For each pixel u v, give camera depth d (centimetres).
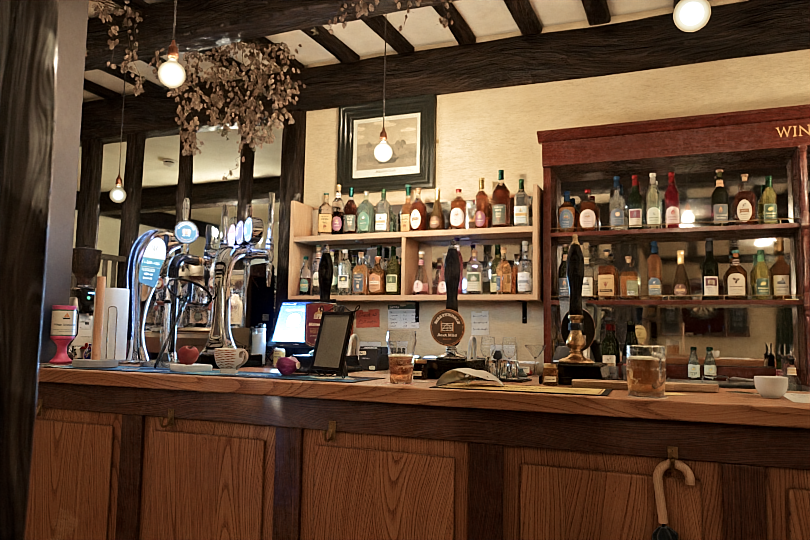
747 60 347.8
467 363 214.7
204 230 1025.0
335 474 196.8
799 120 316.9
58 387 241.5
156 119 494.2
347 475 195.3
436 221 382.8
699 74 356.1
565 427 172.6
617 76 372.5
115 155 641.4
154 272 287.4
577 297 210.5
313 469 201.2
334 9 327.2
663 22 364.2
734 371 334.4
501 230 364.8
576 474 170.9
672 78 361.2
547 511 172.8
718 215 335.2
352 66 435.3
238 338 407.0
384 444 193.2
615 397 162.3
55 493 237.9
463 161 402.6
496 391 173.5
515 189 388.6
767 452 154.8
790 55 340.3
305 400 202.4
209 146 604.2
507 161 392.1
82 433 235.7
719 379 336.7
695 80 356.6
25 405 55.2
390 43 409.4
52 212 277.1
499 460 178.3
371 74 429.2
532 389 179.1
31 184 56.4
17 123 55.4
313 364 219.2
